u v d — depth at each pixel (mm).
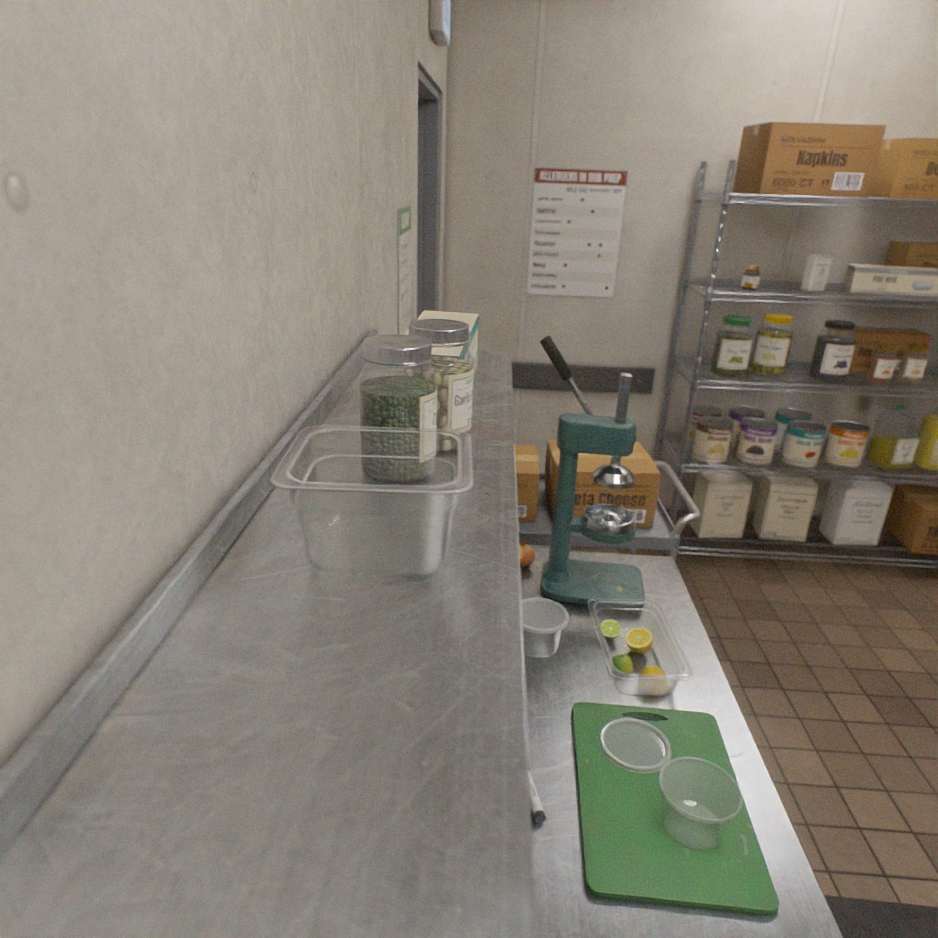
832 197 2835
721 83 3111
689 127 3181
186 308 621
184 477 634
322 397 1060
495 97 3164
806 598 3407
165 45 564
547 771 1187
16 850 396
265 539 725
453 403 938
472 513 798
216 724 486
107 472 507
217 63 665
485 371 1367
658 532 2111
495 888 383
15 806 399
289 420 952
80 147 458
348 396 1185
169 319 590
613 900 984
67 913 364
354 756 464
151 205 552
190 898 373
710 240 3360
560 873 1018
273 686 523
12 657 416
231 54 698
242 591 636
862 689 2815
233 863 392
